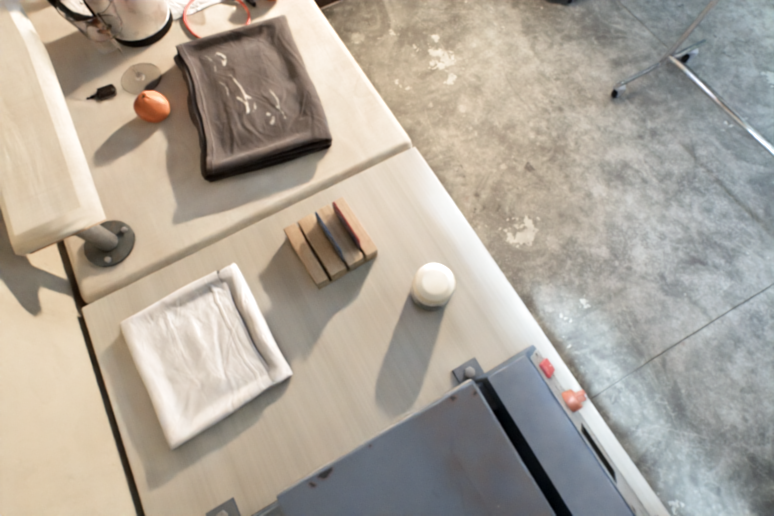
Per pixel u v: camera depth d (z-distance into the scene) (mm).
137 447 578
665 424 1389
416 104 1850
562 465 491
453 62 1932
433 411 475
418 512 440
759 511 1304
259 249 679
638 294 1543
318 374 610
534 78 1896
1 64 628
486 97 1860
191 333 613
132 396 601
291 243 661
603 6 2045
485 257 670
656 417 1397
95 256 671
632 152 1756
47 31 847
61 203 546
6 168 566
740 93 1854
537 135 1789
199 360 600
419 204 704
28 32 656
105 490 523
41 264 629
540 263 1589
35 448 457
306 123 722
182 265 670
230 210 703
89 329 636
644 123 1806
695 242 1613
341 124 761
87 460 519
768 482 1331
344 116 767
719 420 1393
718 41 1958
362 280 659
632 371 1450
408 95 1868
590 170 1727
